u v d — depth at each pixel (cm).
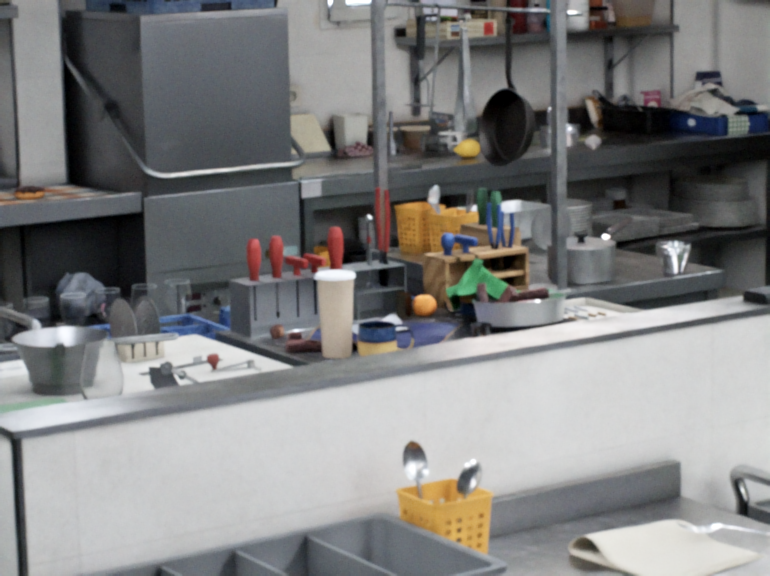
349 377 320.9
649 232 864.6
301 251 764.1
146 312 477.3
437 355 334.1
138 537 305.1
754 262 911.0
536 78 898.7
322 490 321.7
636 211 898.8
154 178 714.7
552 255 544.3
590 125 915.5
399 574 314.6
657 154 844.6
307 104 837.7
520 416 340.9
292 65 831.3
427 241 609.6
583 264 554.7
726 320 362.4
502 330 488.7
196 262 735.4
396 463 328.6
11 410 425.1
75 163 767.4
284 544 309.9
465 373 333.5
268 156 746.2
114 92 733.9
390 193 779.3
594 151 826.6
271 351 482.4
